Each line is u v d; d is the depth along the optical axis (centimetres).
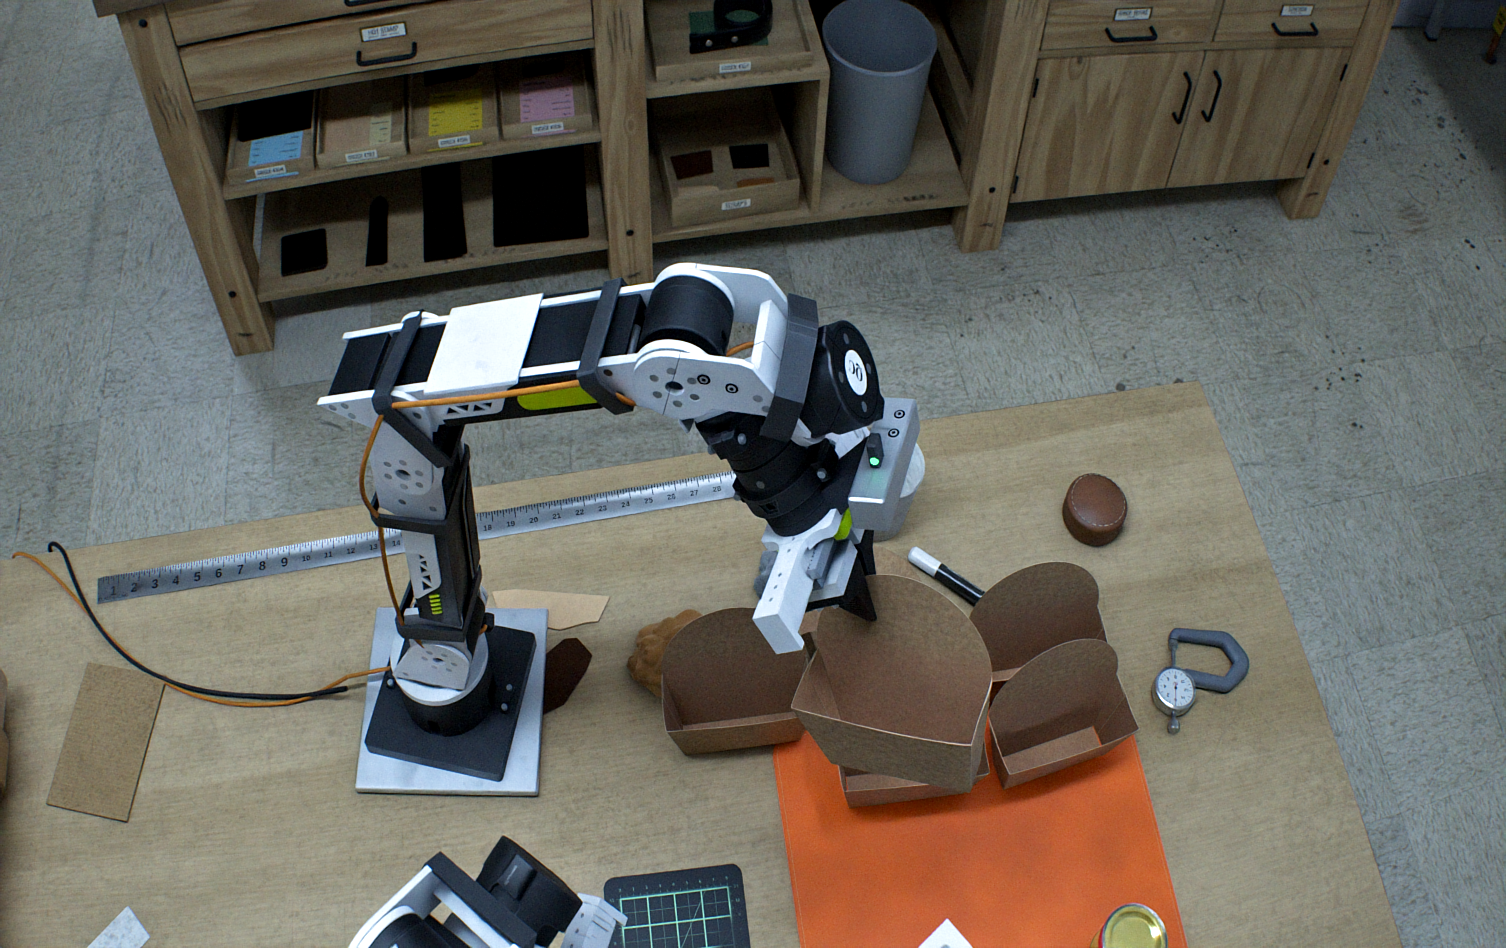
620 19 225.0
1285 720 130.0
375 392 87.1
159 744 126.0
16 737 125.4
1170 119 265.9
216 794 123.5
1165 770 127.2
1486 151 315.8
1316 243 293.2
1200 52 253.0
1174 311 280.1
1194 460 147.1
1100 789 125.7
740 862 121.9
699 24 249.0
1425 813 219.0
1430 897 210.4
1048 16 240.4
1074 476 145.6
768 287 83.2
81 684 128.6
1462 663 235.3
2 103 312.9
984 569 139.1
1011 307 279.1
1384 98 323.9
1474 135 318.9
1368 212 299.8
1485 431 265.5
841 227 290.0
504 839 76.6
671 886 120.3
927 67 257.1
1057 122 261.6
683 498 142.7
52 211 291.1
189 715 127.8
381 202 270.7
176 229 287.5
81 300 276.2
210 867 119.6
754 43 246.2
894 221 291.4
